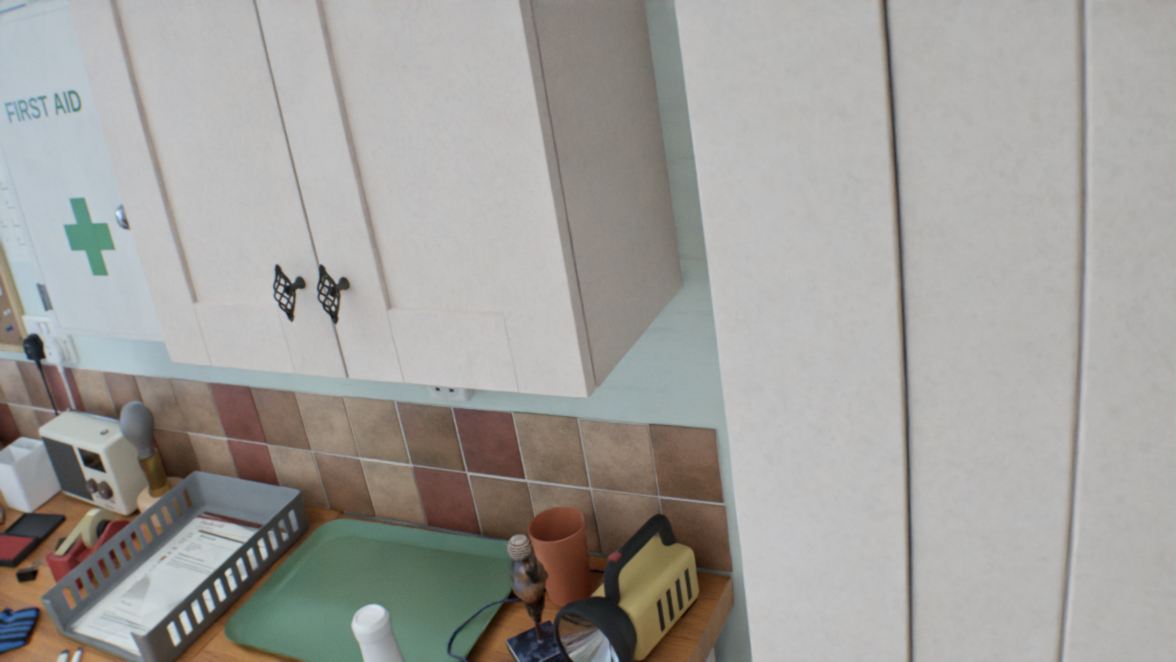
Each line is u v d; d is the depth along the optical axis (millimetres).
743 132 418
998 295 403
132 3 1028
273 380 1542
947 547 460
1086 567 433
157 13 1017
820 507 476
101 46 1063
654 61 1070
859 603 489
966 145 385
